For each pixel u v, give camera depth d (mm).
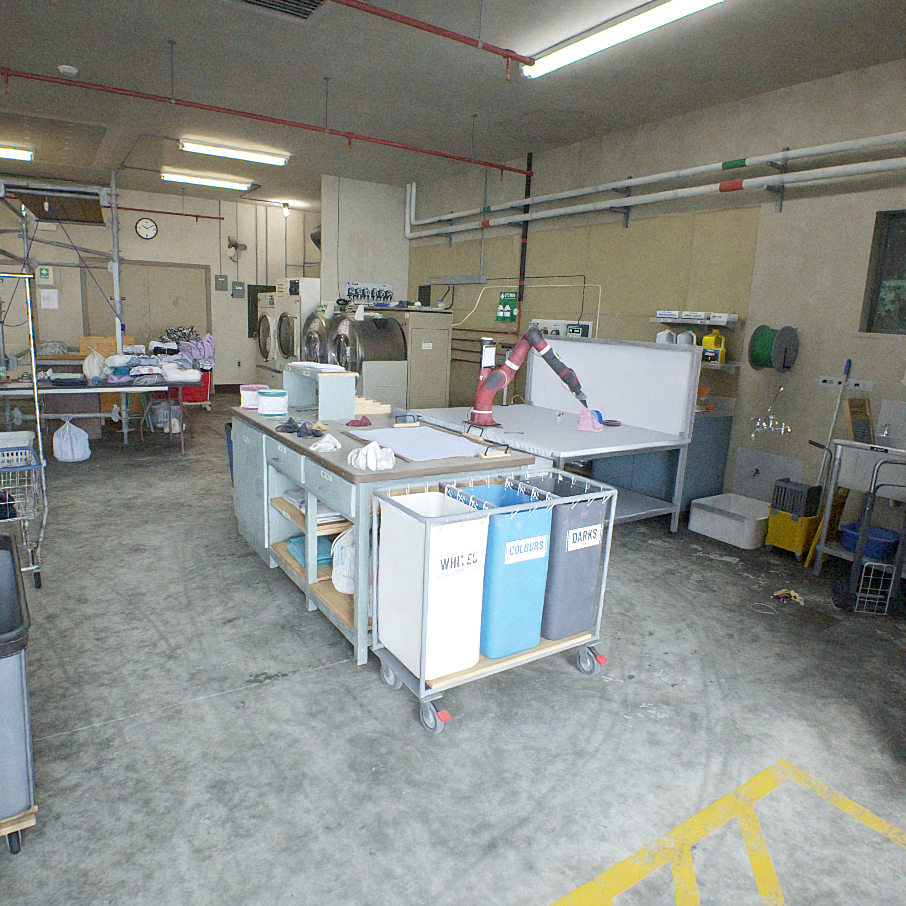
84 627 2905
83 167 8207
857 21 3408
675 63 4202
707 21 3575
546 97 5026
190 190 9714
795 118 4426
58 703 2332
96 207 6997
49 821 1780
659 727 2389
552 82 4696
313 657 2774
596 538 2601
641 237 5676
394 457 2870
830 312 4357
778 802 2008
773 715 2485
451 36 3109
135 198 9842
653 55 4100
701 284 5203
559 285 6575
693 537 4636
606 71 4423
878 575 4028
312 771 2070
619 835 1858
